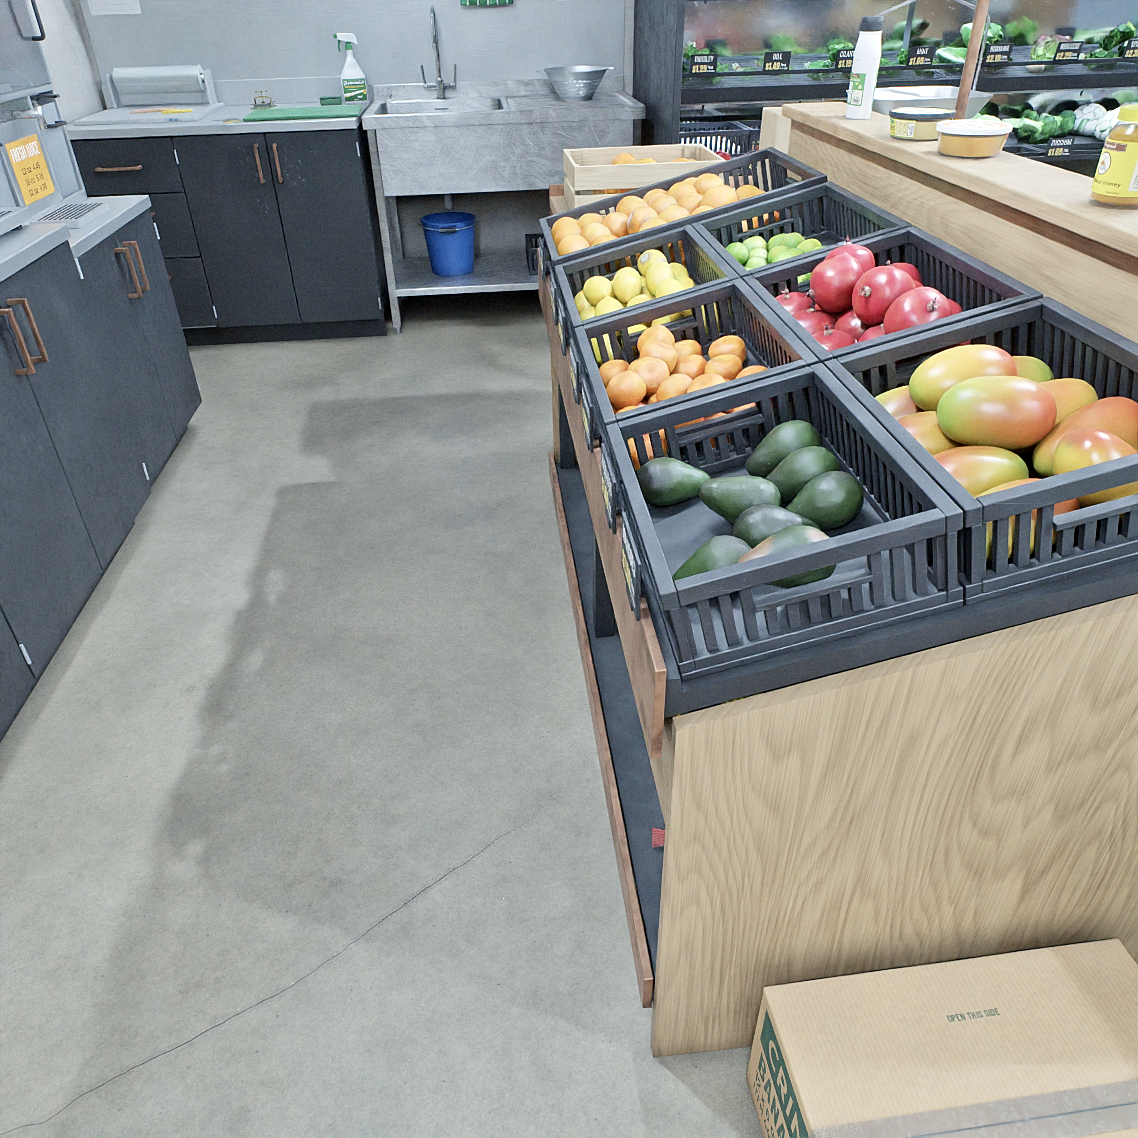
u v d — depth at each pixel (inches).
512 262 167.40
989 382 38.37
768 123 88.22
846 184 72.06
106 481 90.01
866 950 46.39
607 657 72.33
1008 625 35.27
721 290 58.55
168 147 135.00
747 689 35.95
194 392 120.74
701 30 152.94
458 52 154.71
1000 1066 40.81
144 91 148.75
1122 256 41.52
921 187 59.89
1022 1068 40.70
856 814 39.92
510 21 152.81
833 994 43.97
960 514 32.69
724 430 46.59
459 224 154.72
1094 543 34.35
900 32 155.92
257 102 151.07
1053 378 43.32
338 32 151.41
